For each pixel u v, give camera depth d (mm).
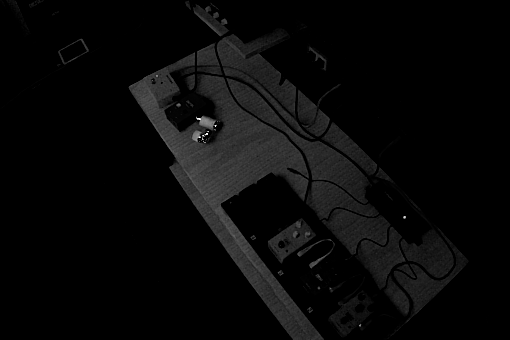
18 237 2029
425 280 1044
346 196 1208
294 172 1255
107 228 2048
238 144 1334
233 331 1735
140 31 2311
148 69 2561
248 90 1467
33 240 2017
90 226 2057
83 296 1839
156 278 1888
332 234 1142
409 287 1037
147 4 2463
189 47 2471
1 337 1699
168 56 2587
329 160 1282
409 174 1225
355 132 1381
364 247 1114
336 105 1397
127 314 1788
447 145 964
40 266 1930
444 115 961
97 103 2549
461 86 860
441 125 982
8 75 2192
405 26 917
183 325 1756
